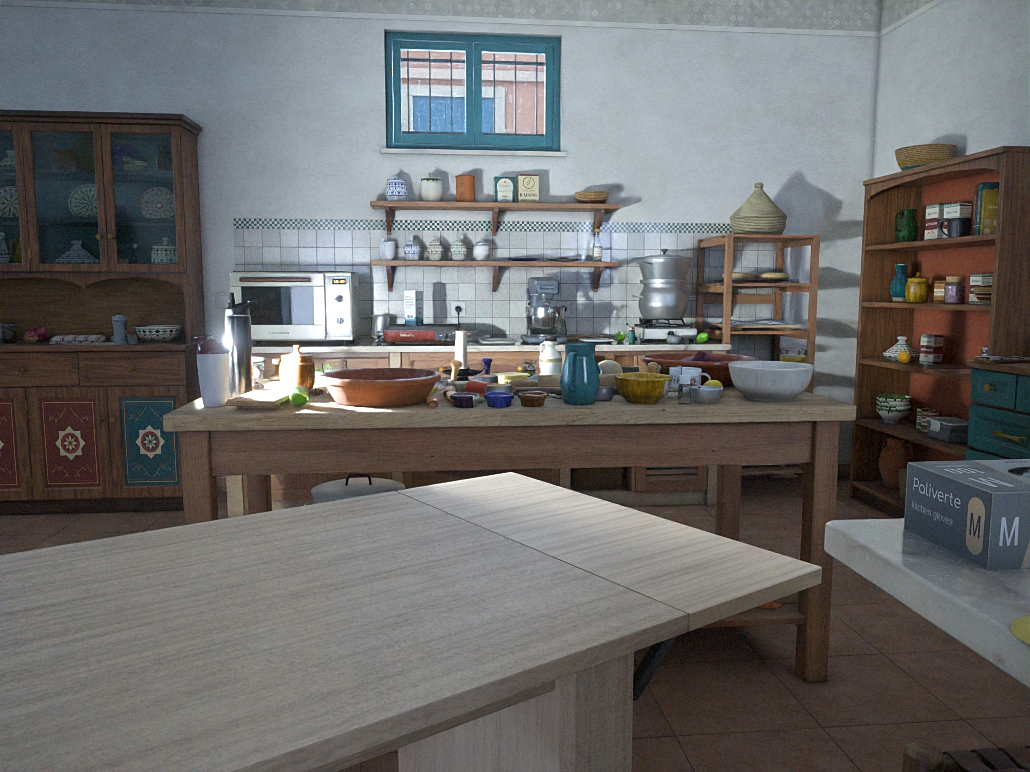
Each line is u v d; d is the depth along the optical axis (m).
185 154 4.269
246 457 2.194
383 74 4.543
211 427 2.129
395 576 1.185
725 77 4.745
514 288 4.760
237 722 0.786
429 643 0.961
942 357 4.235
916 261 4.447
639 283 4.834
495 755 1.286
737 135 4.793
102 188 4.168
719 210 4.835
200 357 2.231
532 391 2.501
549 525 1.442
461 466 2.259
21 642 0.962
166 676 0.878
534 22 4.591
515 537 1.372
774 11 4.726
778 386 2.338
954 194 4.123
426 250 4.680
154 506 4.277
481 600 1.094
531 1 4.577
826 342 5.004
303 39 4.477
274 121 4.512
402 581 1.165
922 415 4.114
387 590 1.130
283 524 1.445
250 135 4.508
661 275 4.399
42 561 1.247
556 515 1.506
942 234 4.016
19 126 4.092
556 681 1.144
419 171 4.626
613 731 1.163
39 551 1.295
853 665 2.542
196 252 4.449
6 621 1.023
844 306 4.989
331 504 1.580
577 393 2.288
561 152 4.673
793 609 2.474
